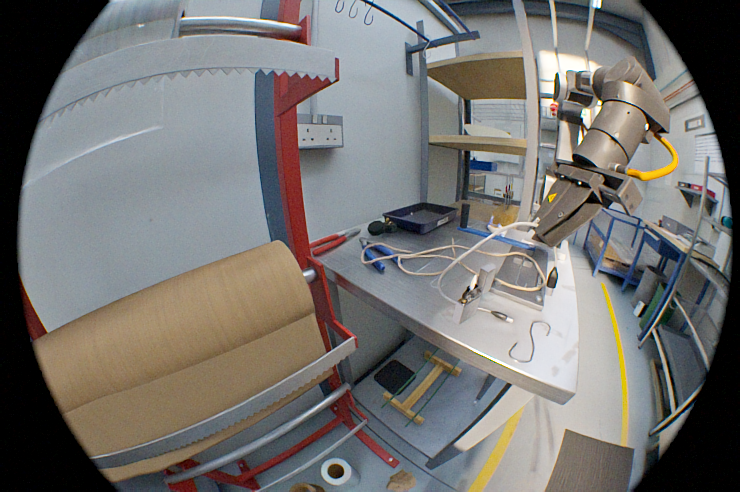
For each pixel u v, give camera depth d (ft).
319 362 0.743
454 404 2.171
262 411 0.606
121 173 0.589
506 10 5.309
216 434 0.436
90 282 0.475
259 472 1.210
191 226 1.064
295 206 1.055
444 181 3.406
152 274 0.884
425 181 2.673
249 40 0.275
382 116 2.025
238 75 0.951
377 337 3.177
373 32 1.534
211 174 1.083
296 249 1.128
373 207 2.320
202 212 1.104
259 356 0.596
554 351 0.574
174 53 0.172
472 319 0.837
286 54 0.354
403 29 1.774
